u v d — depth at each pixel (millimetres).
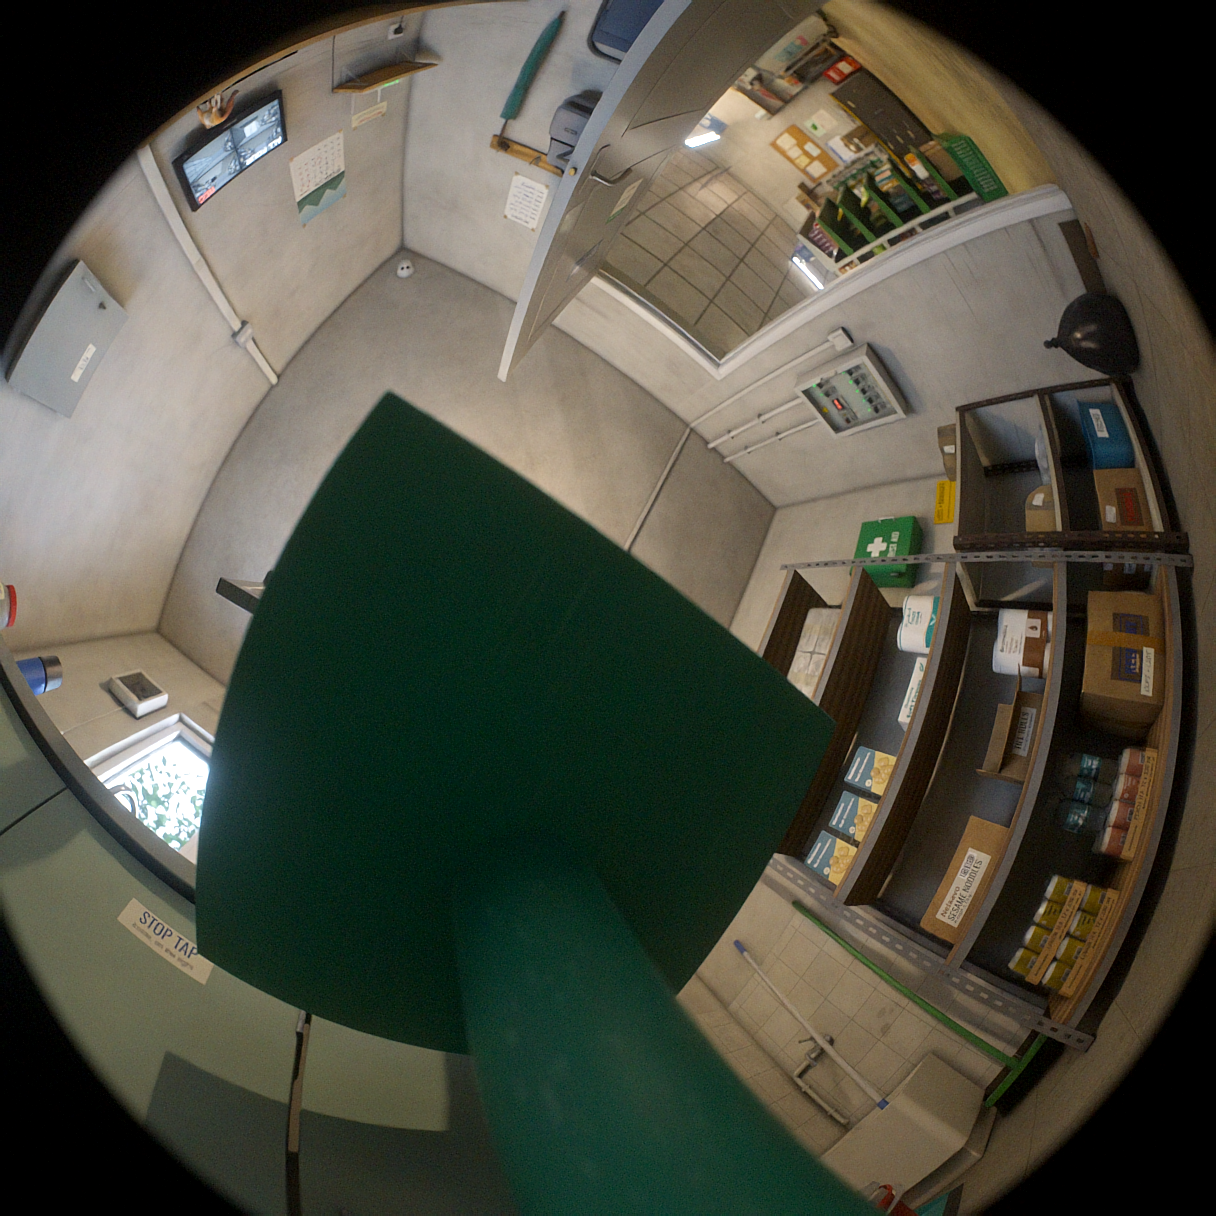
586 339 2016
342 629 190
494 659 227
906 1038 554
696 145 2117
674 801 287
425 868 215
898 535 1529
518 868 202
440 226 1314
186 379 703
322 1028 179
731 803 312
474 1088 207
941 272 628
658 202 2640
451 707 219
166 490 914
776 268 3347
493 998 118
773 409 1880
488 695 227
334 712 190
